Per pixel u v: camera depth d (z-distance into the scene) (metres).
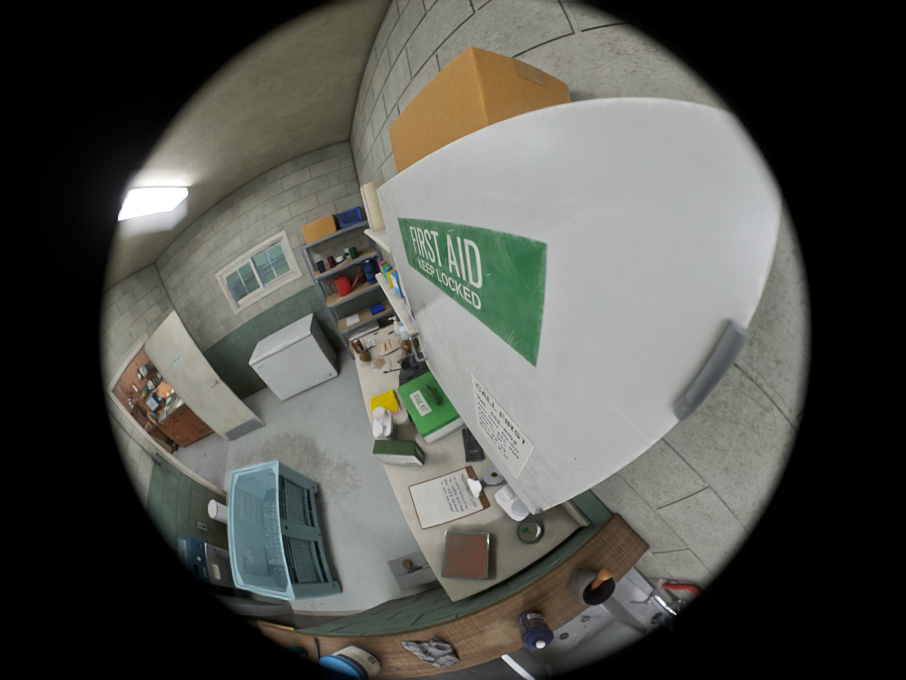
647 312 0.067
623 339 0.084
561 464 0.180
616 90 0.082
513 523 0.634
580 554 0.296
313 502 1.273
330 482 1.571
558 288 0.113
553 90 0.121
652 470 0.249
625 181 0.050
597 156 0.054
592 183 0.064
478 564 0.506
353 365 2.928
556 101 0.132
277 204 1.734
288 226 1.969
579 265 0.093
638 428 0.085
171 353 0.930
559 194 0.082
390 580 0.845
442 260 0.251
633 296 0.071
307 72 0.322
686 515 0.140
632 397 0.086
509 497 0.630
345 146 1.770
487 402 0.320
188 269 1.241
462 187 0.148
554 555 0.474
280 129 0.775
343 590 0.688
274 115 0.551
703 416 0.149
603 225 0.070
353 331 3.031
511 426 0.268
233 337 2.112
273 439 1.949
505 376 0.227
